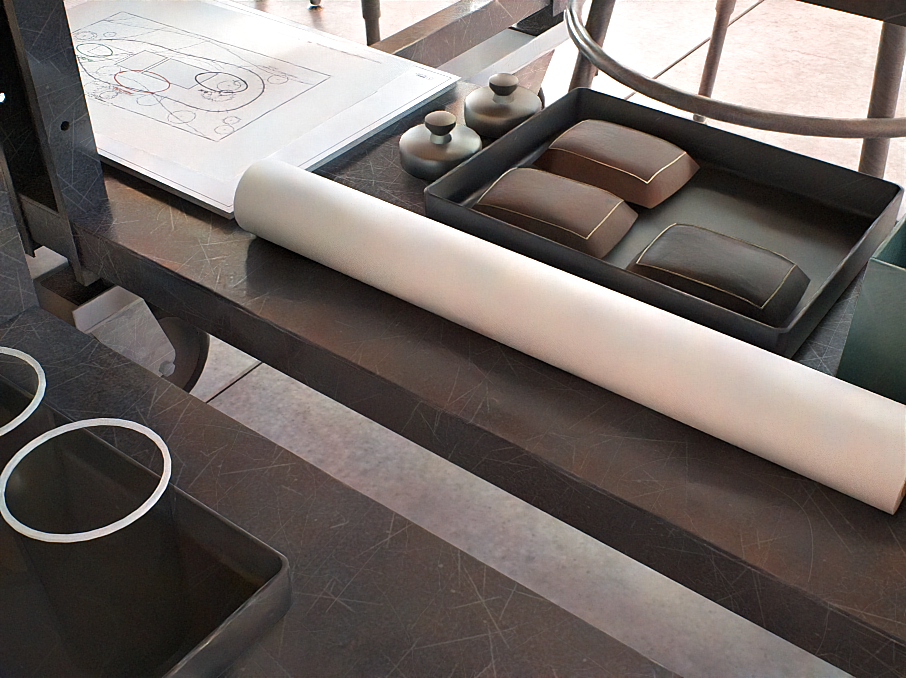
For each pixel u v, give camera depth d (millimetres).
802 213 793
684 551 568
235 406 1004
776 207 800
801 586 531
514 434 614
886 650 517
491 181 824
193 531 549
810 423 557
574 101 886
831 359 667
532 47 1209
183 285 740
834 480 559
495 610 519
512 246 728
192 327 972
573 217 741
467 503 910
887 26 889
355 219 697
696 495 578
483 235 739
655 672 492
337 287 725
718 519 565
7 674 487
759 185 825
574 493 599
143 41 1012
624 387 613
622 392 619
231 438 611
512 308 639
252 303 711
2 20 765
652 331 603
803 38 1664
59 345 676
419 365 662
